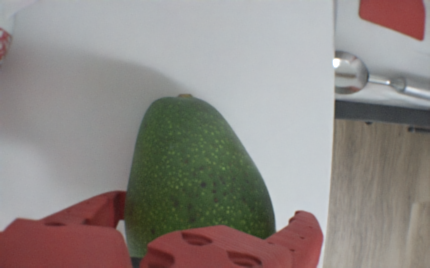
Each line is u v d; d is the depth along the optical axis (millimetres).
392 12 302
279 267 58
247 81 151
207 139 113
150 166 110
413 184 1229
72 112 141
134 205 110
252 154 158
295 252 86
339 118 309
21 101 135
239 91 151
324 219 171
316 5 149
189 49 144
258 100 154
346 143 1144
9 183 141
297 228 103
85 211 100
